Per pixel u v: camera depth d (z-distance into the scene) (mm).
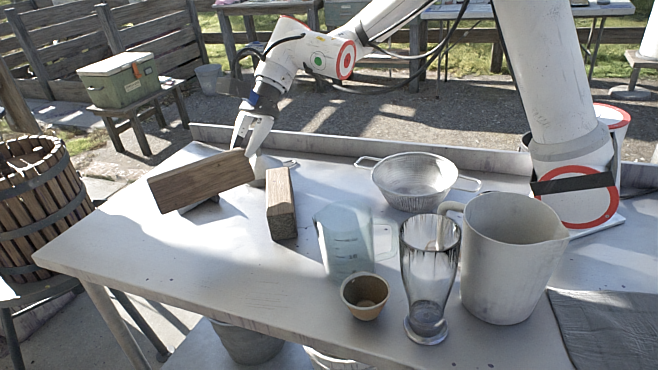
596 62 4071
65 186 1368
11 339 1558
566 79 579
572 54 571
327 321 691
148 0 4248
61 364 1703
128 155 3346
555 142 625
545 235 628
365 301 712
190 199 813
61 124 4123
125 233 960
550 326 641
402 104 3681
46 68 4689
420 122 3328
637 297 668
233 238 905
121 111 3002
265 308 728
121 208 1054
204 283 796
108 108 3087
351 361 976
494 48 3992
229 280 796
